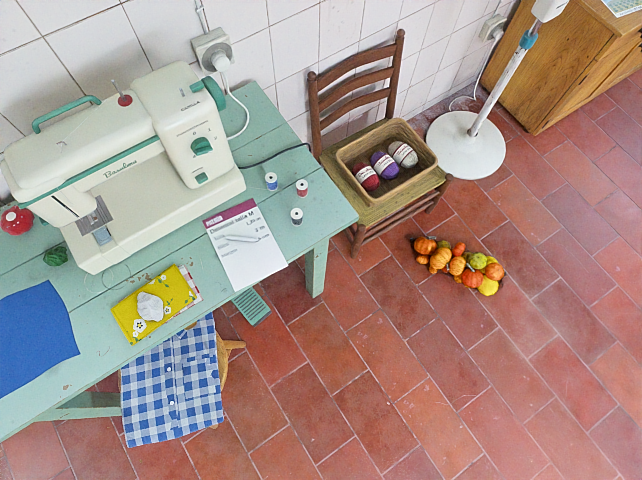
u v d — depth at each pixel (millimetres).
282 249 966
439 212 1849
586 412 1563
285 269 1740
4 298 909
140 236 904
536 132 1931
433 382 1591
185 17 906
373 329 1658
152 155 792
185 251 959
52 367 863
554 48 1636
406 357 1622
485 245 1796
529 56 1749
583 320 1688
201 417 1101
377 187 1503
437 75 1822
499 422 1545
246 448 1496
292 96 1347
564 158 1963
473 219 1839
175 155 801
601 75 1774
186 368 1143
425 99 1948
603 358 1635
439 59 1716
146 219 905
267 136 1076
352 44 1313
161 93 750
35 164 693
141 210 912
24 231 949
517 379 1601
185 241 968
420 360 1619
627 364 1629
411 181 1452
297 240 975
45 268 938
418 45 1536
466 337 1654
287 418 1536
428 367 1610
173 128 739
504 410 1560
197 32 953
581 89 1769
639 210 1872
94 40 831
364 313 1680
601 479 1484
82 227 895
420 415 1548
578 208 1870
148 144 753
